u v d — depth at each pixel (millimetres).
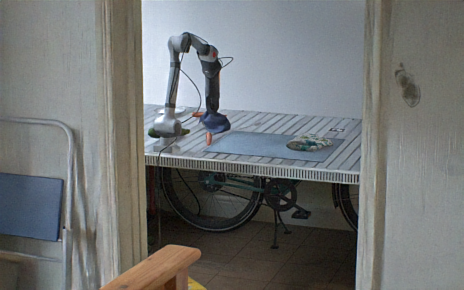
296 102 4749
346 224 5726
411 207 3120
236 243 5513
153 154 4001
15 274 3725
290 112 4772
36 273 3688
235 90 4844
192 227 5791
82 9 3354
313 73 4685
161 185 5718
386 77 3048
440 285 3147
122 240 3546
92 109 3433
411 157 3081
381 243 3184
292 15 4652
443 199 3077
